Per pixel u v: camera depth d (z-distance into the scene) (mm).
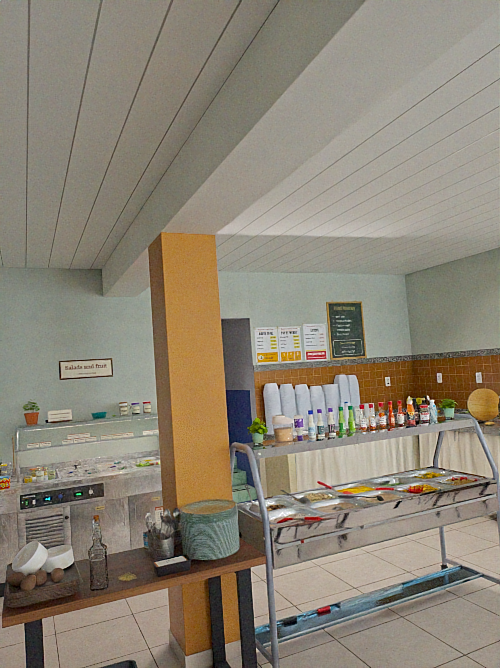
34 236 3905
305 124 1789
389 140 2639
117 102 2094
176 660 2959
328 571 4092
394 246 5116
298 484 5337
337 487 3530
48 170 2715
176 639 3016
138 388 5271
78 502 4250
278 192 3309
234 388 6385
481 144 2764
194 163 2385
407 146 2728
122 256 4140
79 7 1543
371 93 1611
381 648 2935
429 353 6526
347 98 1632
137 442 5218
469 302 5911
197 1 1554
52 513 4161
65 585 2175
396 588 3440
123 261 4108
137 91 2025
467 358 5960
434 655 2827
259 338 5905
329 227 4238
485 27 1771
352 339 6437
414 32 1321
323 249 5033
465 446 5314
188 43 1751
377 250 5247
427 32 1325
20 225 3611
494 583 3661
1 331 4786
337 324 6363
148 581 2302
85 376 5051
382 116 2373
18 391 4801
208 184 2297
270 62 1646
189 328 3017
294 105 1653
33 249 4277
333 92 1590
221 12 1610
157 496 4527
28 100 2032
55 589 2154
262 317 5947
